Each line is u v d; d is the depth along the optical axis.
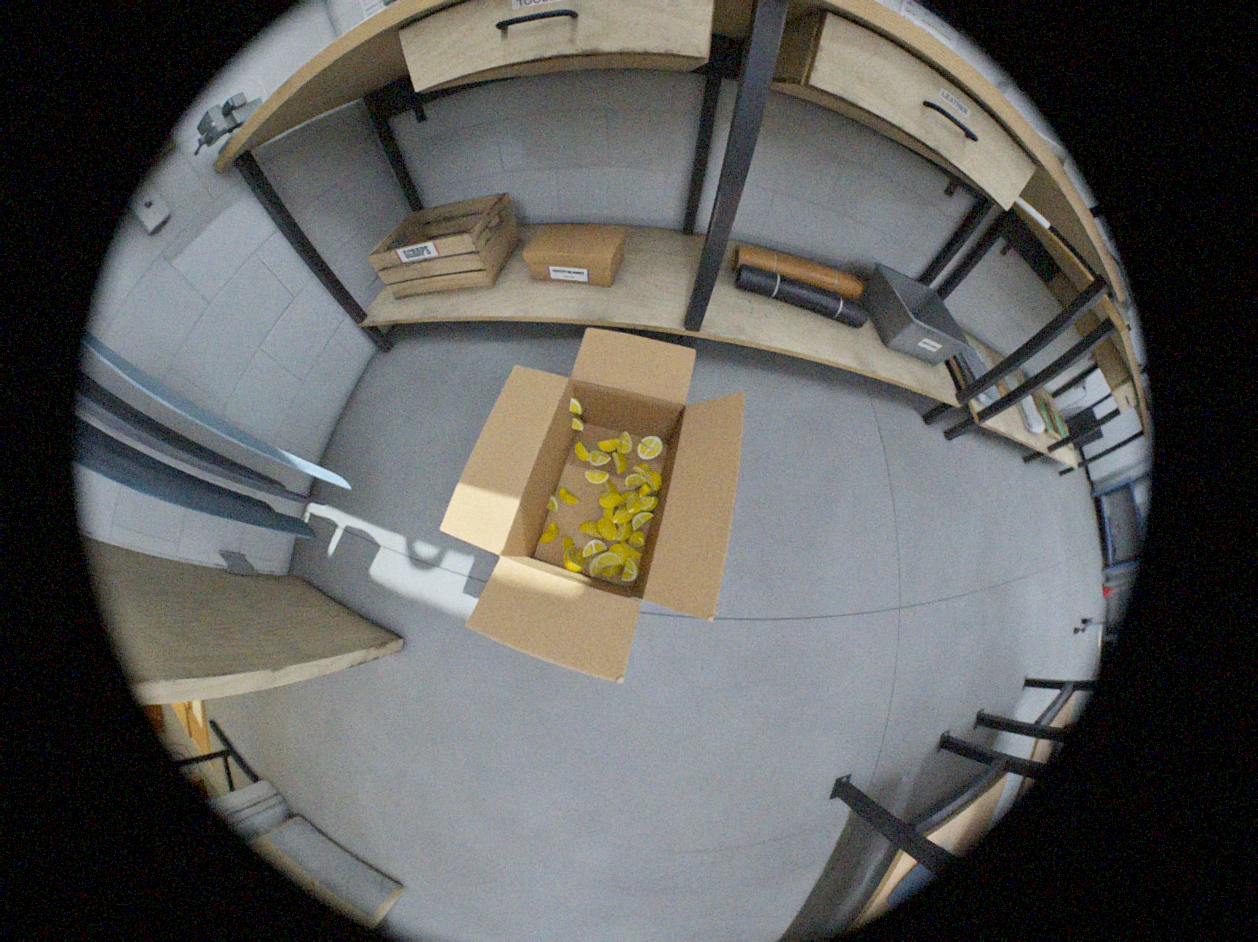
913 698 0.408
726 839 0.307
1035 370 0.686
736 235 0.897
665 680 0.525
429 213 0.756
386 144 0.549
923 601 0.532
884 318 0.676
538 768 0.426
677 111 0.531
